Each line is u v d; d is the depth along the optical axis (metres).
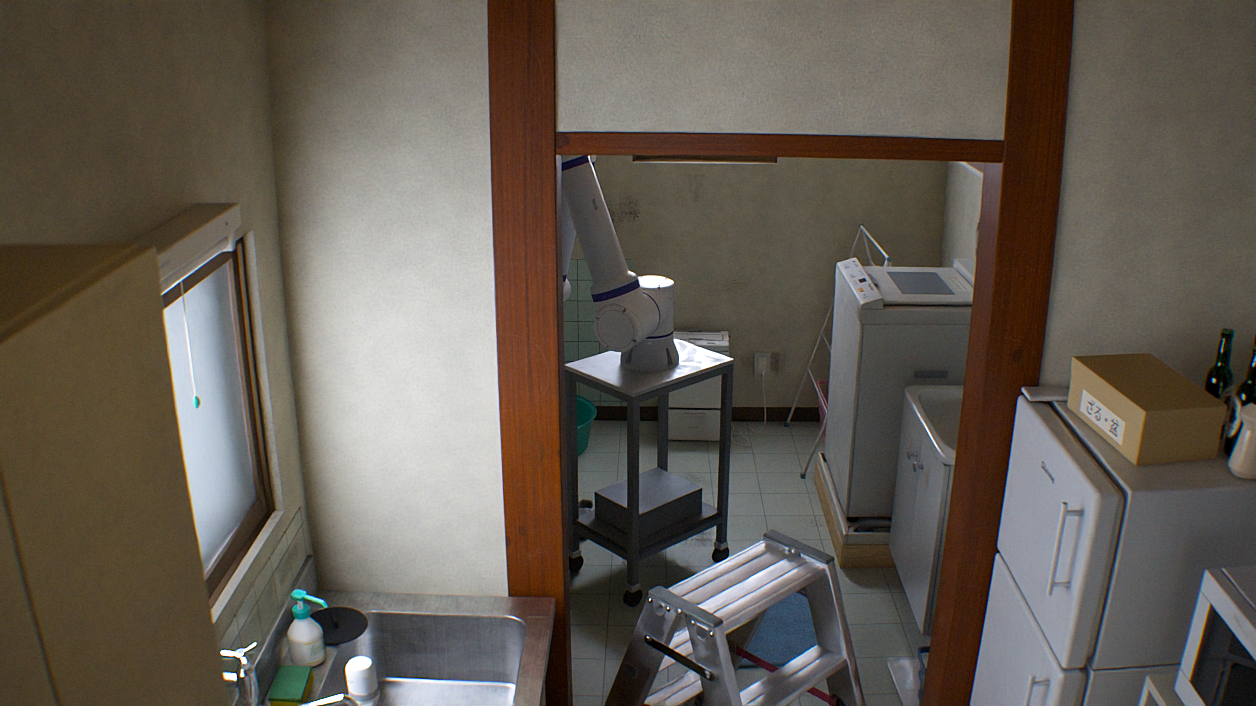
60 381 0.763
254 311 2.114
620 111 2.135
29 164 1.240
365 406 2.335
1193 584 1.886
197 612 1.015
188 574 0.997
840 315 4.322
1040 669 2.058
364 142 2.159
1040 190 2.160
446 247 2.224
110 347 0.847
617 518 3.897
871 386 3.988
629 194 5.046
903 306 3.936
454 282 2.247
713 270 5.152
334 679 2.153
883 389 3.991
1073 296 2.236
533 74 2.107
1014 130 2.123
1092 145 2.136
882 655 3.519
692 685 2.920
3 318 0.727
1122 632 1.918
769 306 5.202
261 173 2.102
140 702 0.875
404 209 2.201
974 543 2.411
